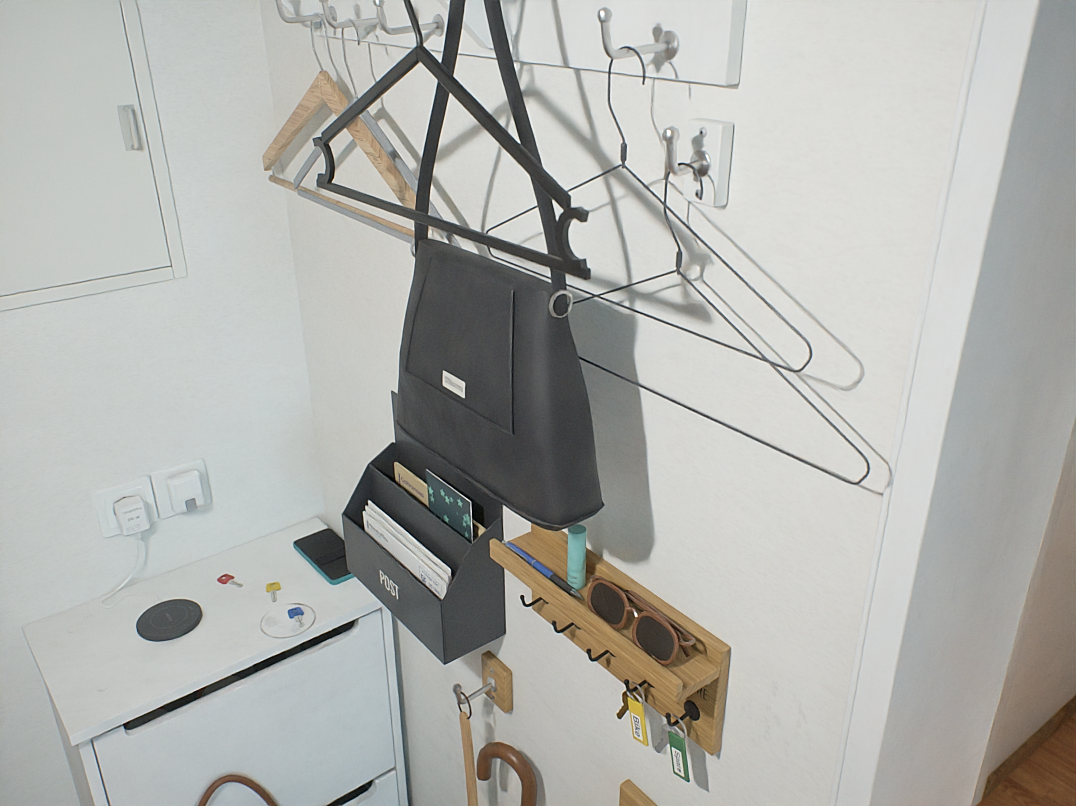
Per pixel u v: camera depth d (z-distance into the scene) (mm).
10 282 1246
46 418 1341
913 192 617
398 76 767
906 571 697
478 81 965
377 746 1606
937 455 649
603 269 888
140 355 1392
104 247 1303
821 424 730
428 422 936
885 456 690
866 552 729
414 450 1320
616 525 985
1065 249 658
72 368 1339
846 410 707
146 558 1511
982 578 781
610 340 908
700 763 982
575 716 1167
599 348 926
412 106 1080
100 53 1220
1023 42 534
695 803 1010
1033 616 2063
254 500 1599
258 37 1342
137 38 1242
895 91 608
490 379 824
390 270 1236
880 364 672
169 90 1293
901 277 640
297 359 1557
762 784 910
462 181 1040
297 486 1643
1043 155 590
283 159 1413
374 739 1596
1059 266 662
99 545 1455
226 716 1384
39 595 1424
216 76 1325
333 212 1326
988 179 570
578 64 813
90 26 1203
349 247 1316
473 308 836
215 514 1561
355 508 1358
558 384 787
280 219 1455
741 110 709
